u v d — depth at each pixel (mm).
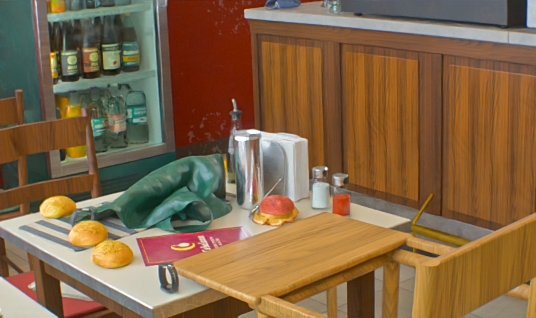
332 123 3841
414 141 3500
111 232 1776
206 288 1495
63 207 1870
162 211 1800
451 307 1222
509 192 3187
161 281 1503
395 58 3491
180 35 5110
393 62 3503
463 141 3308
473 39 3141
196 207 1823
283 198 1812
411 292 3333
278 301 1358
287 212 1798
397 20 3436
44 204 1877
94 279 1563
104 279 1549
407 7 3380
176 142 5226
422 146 3481
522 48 3013
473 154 3283
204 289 1492
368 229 1655
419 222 3555
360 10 3575
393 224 1769
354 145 3768
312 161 3997
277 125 4138
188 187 1879
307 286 1485
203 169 1909
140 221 1826
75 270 1615
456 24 3255
